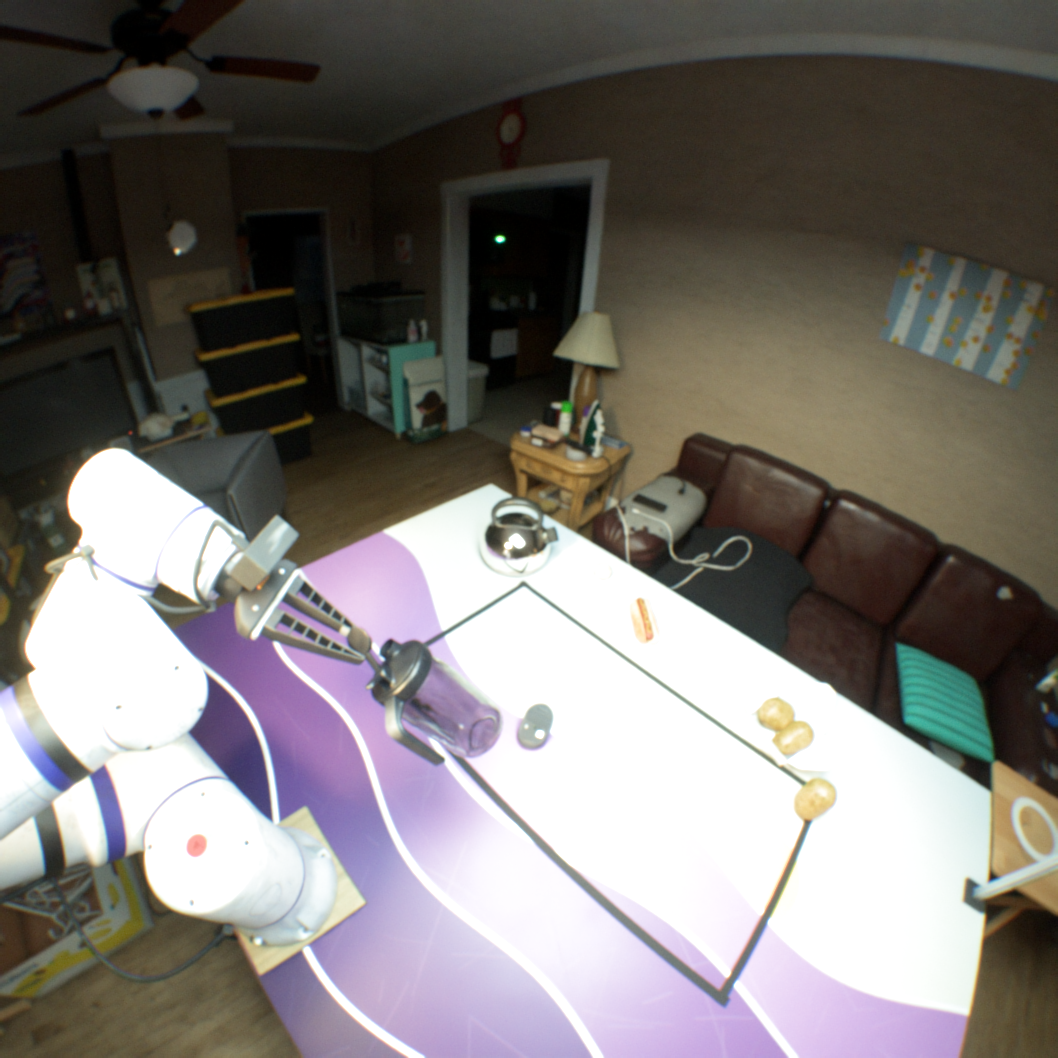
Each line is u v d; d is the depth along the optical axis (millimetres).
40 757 179
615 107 1574
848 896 483
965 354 1036
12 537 1697
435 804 673
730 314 1728
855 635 1338
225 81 1364
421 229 3014
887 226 1067
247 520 1619
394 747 761
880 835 562
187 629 941
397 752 753
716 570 1468
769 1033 332
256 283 5454
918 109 759
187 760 447
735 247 1561
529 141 2002
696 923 495
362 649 448
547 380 5493
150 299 2209
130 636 264
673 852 601
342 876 536
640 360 2200
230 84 1410
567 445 2173
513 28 1207
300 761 710
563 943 484
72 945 531
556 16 1093
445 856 597
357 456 3349
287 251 5527
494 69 1625
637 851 607
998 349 931
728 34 1002
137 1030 498
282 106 1857
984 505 1159
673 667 952
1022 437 967
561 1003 408
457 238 2880
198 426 2188
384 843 605
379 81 1713
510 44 1351
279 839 427
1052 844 435
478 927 503
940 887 444
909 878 477
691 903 524
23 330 1639
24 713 181
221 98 1543
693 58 1197
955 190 818
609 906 531
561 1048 354
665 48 1218
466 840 623
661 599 1148
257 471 1779
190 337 2555
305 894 445
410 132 2585
